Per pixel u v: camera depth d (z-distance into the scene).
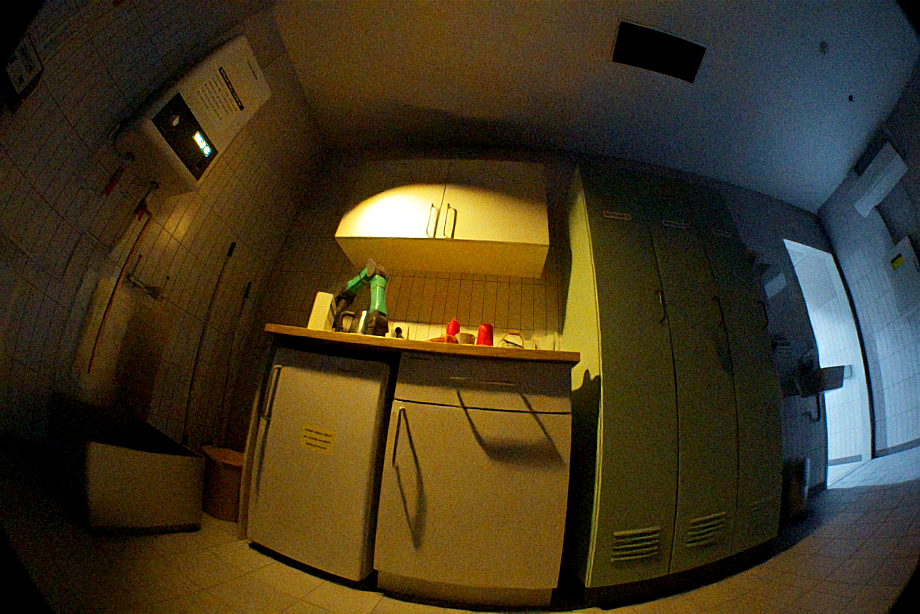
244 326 1.591
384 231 1.505
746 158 1.775
